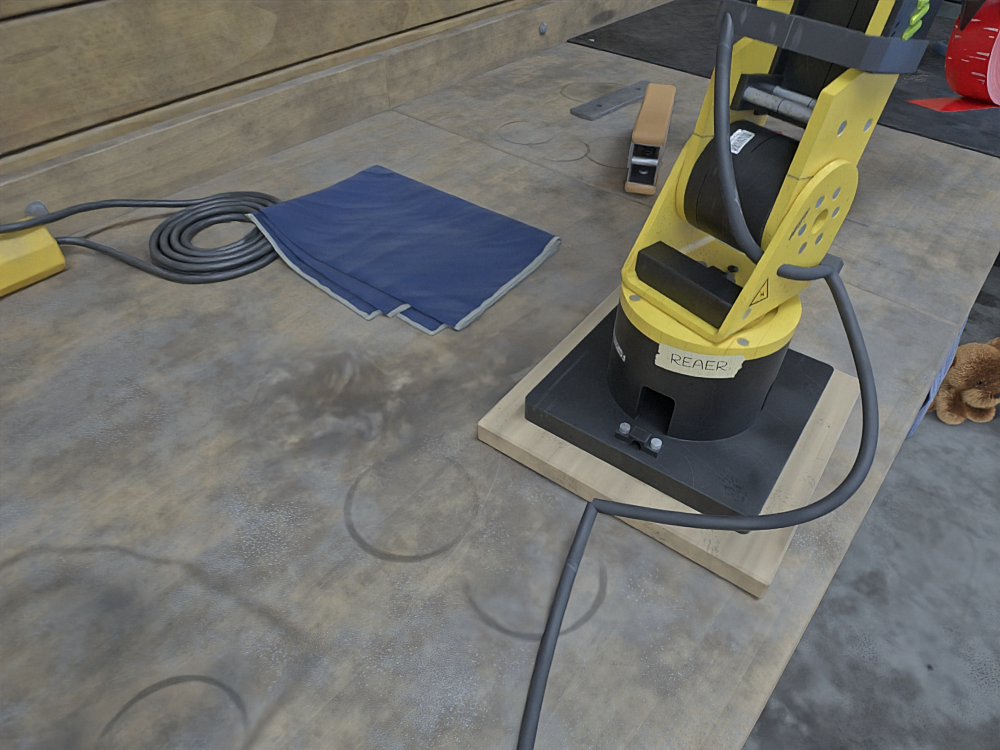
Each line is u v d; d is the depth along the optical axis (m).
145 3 0.553
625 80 0.865
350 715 0.283
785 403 0.382
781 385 0.393
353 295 0.503
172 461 0.386
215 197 0.596
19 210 0.532
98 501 0.364
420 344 0.466
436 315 0.480
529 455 0.375
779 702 1.126
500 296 0.501
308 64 0.701
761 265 0.293
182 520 0.356
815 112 0.263
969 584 1.292
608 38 0.991
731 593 0.327
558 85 0.848
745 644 0.308
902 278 0.533
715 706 0.287
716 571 0.331
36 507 0.360
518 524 0.356
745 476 0.342
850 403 0.403
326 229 0.558
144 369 0.444
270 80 0.675
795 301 0.341
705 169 0.310
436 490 0.373
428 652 0.304
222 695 0.289
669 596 0.326
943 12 1.836
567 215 0.601
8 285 0.492
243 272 0.522
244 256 0.523
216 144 0.639
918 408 0.425
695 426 0.351
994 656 1.185
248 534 0.350
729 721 0.283
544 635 0.304
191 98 0.625
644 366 0.343
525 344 0.467
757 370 0.327
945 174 0.675
